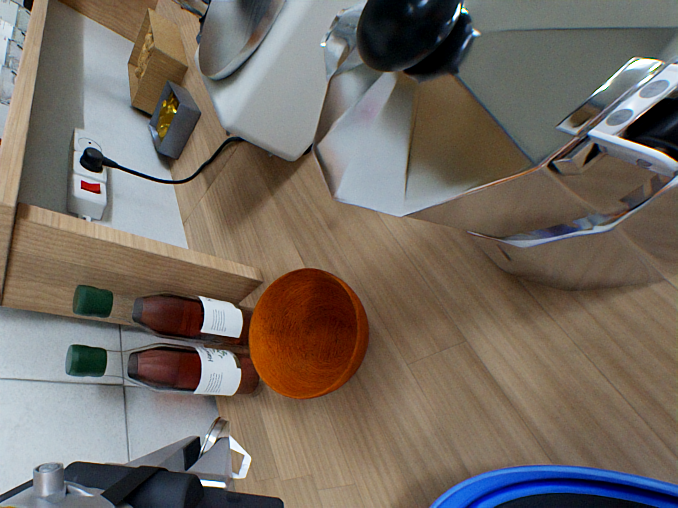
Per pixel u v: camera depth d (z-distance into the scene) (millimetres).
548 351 198
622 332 176
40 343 422
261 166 459
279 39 283
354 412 295
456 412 232
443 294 249
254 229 452
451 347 240
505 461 207
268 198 436
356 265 314
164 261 365
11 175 288
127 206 592
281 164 424
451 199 107
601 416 178
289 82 310
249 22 293
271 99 321
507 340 214
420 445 248
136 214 592
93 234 324
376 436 276
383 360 280
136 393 446
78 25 944
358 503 281
